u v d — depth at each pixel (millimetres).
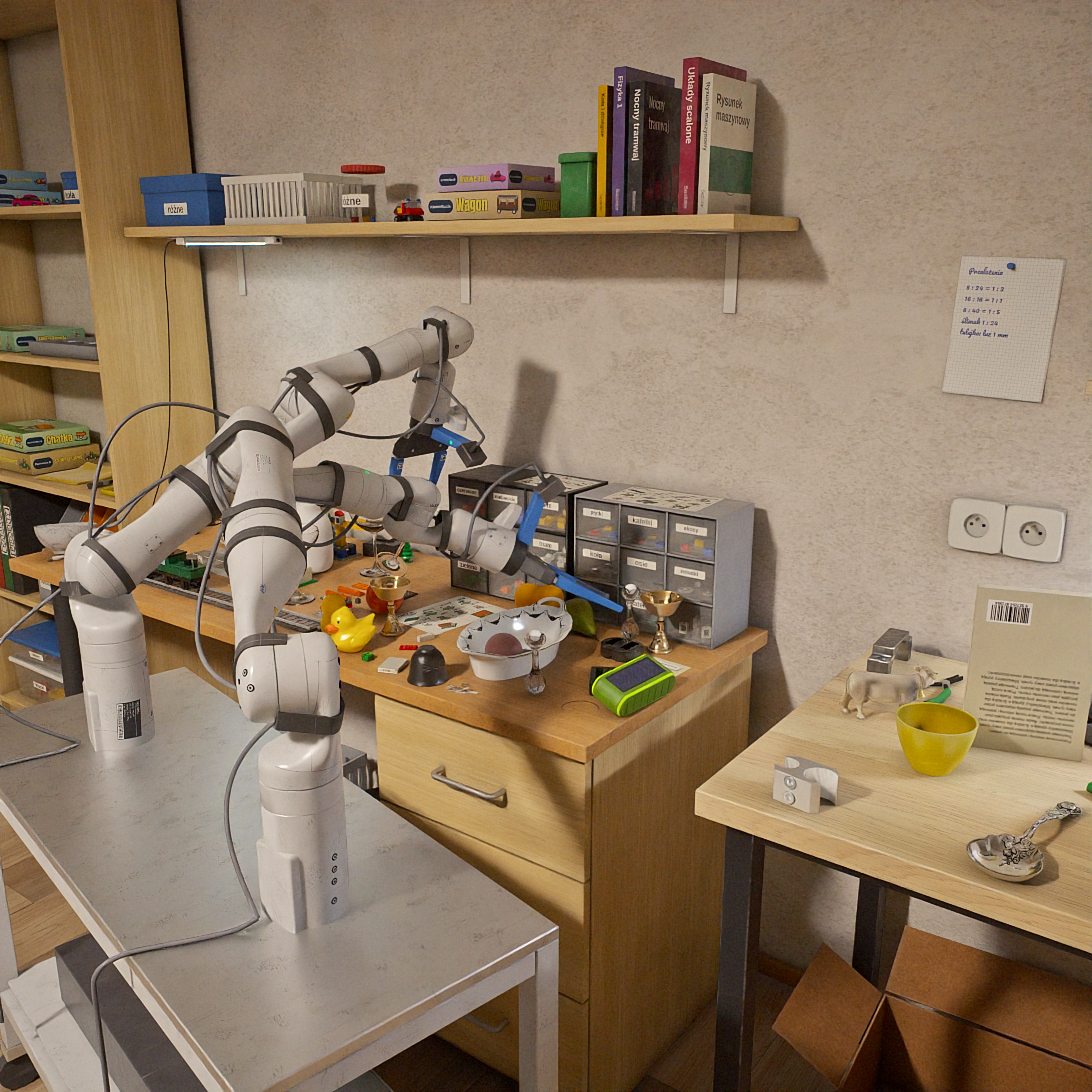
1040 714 1405
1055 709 1397
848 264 1736
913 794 1320
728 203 1706
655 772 1720
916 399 1719
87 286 3018
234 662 1122
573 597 2043
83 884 1265
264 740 1634
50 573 2307
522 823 1644
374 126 2281
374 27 2221
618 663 1792
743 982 1390
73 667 2483
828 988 1776
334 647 1135
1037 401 1605
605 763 1582
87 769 1545
